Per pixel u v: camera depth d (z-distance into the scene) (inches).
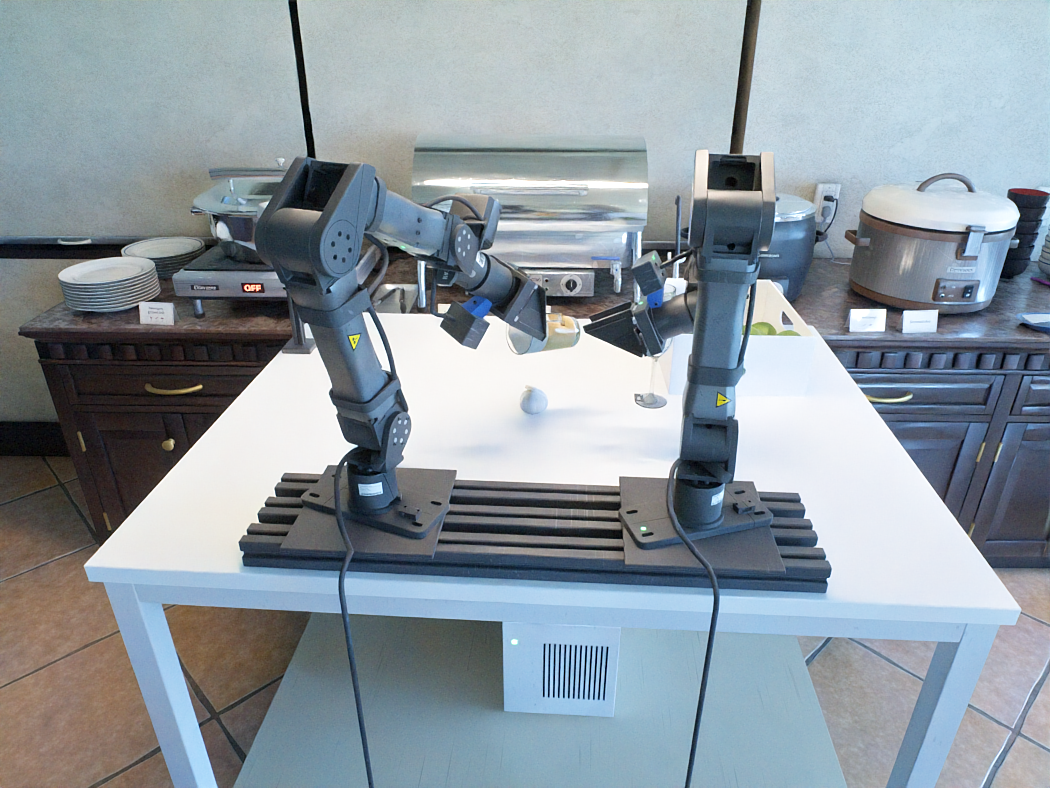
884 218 74.88
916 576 35.90
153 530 38.67
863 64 84.31
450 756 54.94
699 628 36.08
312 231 27.85
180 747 42.70
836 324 73.67
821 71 84.71
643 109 86.18
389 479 36.29
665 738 56.47
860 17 82.10
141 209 92.09
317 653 63.78
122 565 36.17
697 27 82.16
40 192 91.21
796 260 74.33
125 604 37.69
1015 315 76.44
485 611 36.39
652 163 88.98
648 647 64.72
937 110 86.48
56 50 83.77
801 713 58.57
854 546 37.95
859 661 75.14
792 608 34.65
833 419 50.09
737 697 59.95
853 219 92.49
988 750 65.86
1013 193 83.32
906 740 40.64
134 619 38.14
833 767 54.29
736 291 31.58
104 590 83.54
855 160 89.21
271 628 78.63
